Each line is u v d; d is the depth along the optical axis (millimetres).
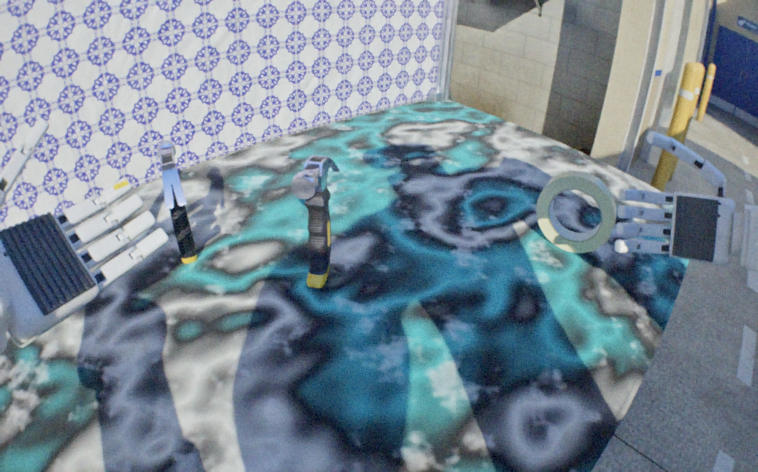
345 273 500
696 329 1473
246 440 318
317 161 411
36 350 356
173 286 464
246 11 629
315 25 742
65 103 486
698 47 4396
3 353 340
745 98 6430
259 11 646
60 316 228
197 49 607
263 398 355
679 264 543
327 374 382
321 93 843
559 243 559
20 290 200
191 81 632
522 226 601
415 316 448
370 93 938
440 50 1015
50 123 481
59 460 262
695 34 4301
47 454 262
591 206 668
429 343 418
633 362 392
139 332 402
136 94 571
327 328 429
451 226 591
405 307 459
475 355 406
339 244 546
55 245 243
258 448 313
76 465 263
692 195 377
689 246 380
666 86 2594
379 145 811
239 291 466
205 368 375
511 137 901
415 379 381
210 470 290
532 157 817
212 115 696
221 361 384
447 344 417
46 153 497
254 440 319
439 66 1042
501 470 303
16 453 251
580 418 340
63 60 448
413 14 895
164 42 559
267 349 401
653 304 468
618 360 396
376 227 580
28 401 302
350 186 671
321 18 742
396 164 744
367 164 739
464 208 633
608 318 449
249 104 739
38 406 301
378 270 507
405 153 786
